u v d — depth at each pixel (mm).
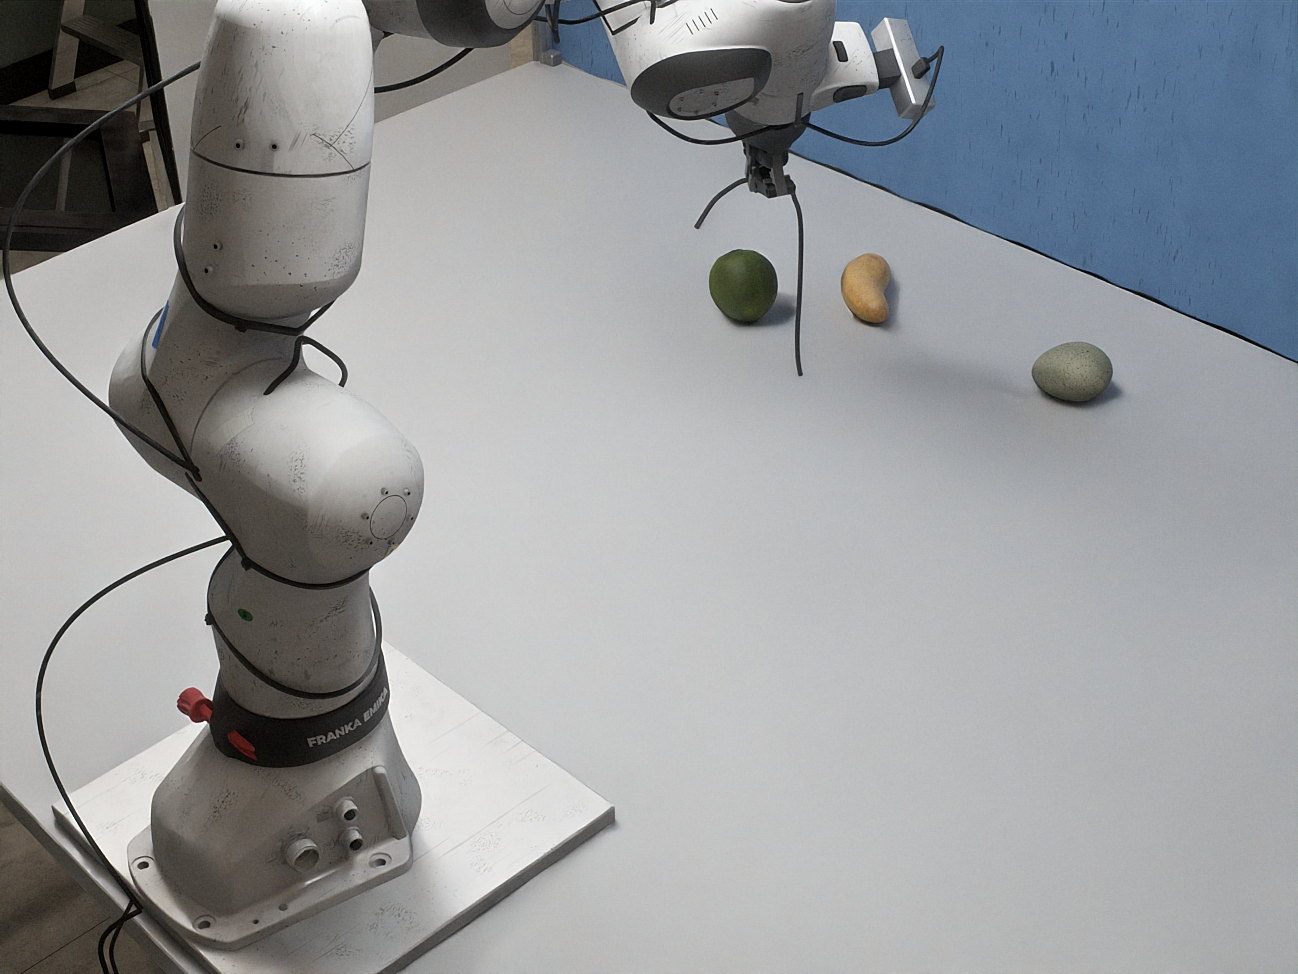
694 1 1448
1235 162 1865
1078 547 1669
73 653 1586
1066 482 1749
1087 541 1675
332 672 1274
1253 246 1896
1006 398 1867
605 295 2052
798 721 1497
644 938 1319
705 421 1847
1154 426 1820
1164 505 1715
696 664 1557
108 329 2027
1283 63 1775
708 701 1520
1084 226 2045
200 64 1102
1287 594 1605
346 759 1315
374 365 1949
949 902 1337
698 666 1555
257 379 1174
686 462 1792
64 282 2118
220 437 1159
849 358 1934
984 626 1585
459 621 1610
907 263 2093
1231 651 1547
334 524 1126
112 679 1558
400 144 2379
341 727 1297
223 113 1080
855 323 1991
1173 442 1797
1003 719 1491
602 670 1554
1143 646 1557
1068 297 2025
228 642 1259
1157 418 1832
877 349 1947
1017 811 1408
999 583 1631
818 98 1568
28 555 1700
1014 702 1507
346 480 1122
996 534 1688
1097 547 1668
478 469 1792
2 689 1550
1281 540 1667
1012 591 1621
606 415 1861
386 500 1138
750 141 1632
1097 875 1351
